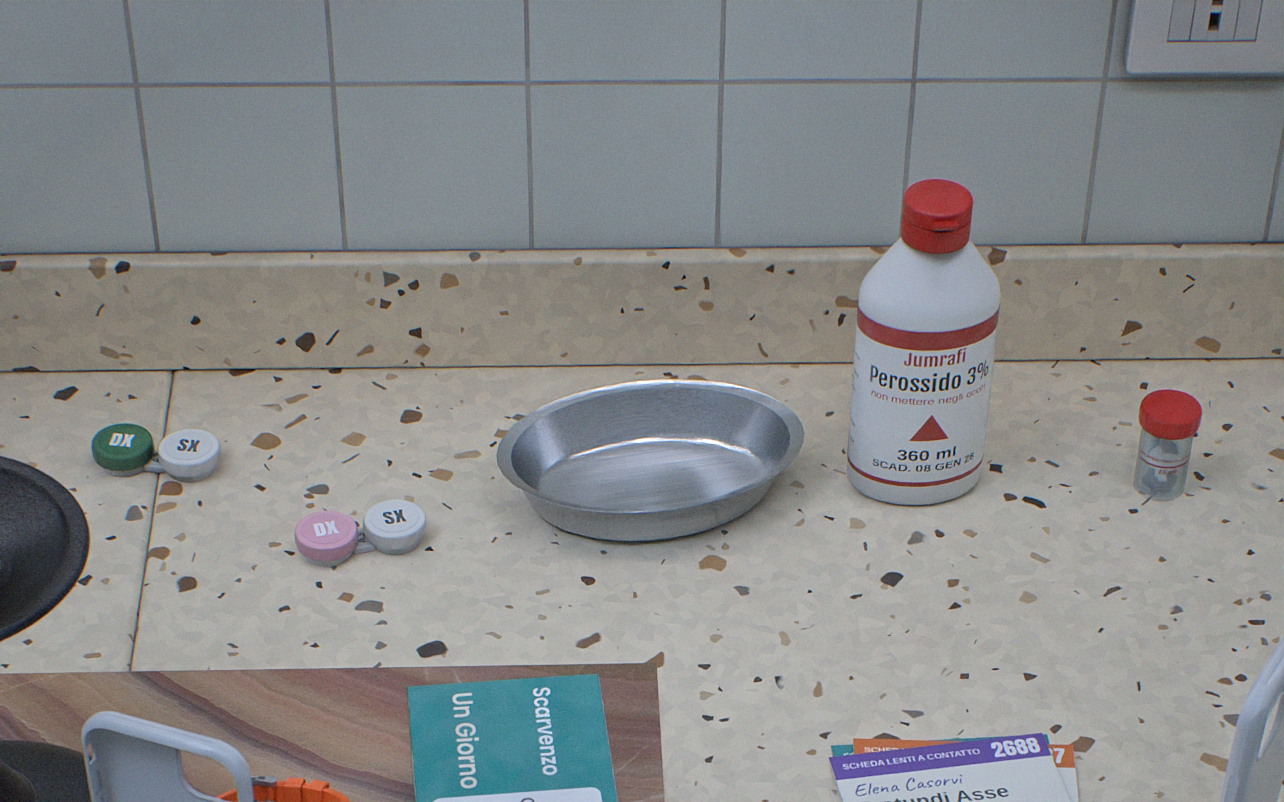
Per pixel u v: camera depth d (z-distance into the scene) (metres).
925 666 1.400
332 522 1.449
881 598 1.437
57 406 1.540
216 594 1.429
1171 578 1.453
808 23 1.448
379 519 1.452
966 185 1.518
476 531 1.470
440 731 1.276
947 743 1.355
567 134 1.485
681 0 1.436
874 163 1.506
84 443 1.517
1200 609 1.436
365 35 1.441
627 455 1.517
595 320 1.555
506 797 1.246
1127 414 1.555
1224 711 1.380
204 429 1.528
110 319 1.540
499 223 1.520
